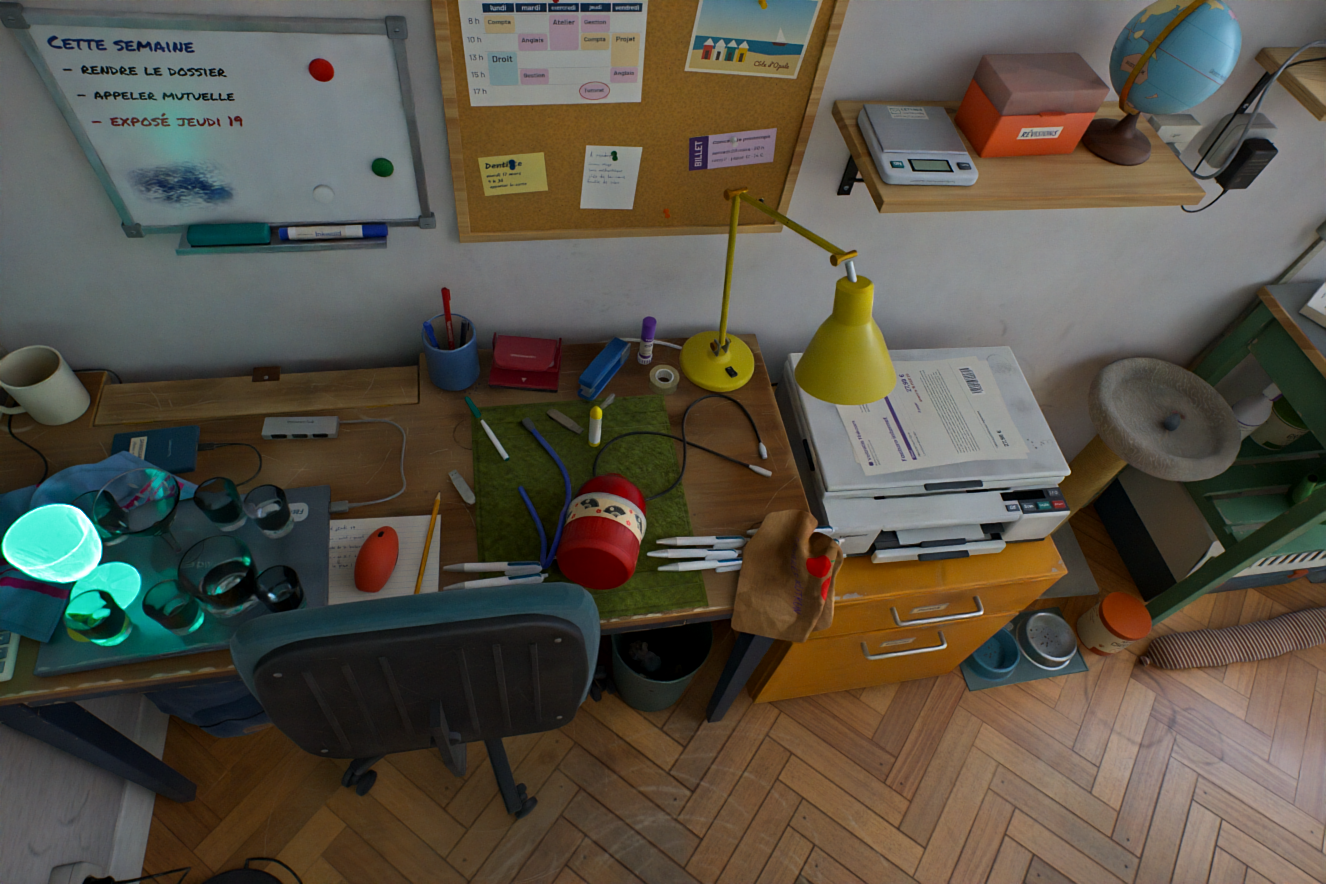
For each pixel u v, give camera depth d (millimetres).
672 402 1335
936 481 1300
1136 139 1092
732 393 1361
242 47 896
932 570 1371
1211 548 1869
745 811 1677
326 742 1015
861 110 1060
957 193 1008
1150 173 1084
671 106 1049
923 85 1106
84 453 1158
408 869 1546
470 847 1580
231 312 1218
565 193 1133
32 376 1172
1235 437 1604
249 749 1634
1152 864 1712
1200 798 1804
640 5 932
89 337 1209
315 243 1092
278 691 893
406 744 1066
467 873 1554
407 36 914
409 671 914
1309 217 1487
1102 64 1130
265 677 864
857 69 1067
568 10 923
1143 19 980
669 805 1667
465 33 923
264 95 944
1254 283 1627
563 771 1680
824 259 1352
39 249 1072
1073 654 1923
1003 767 1792
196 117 952
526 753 1692
